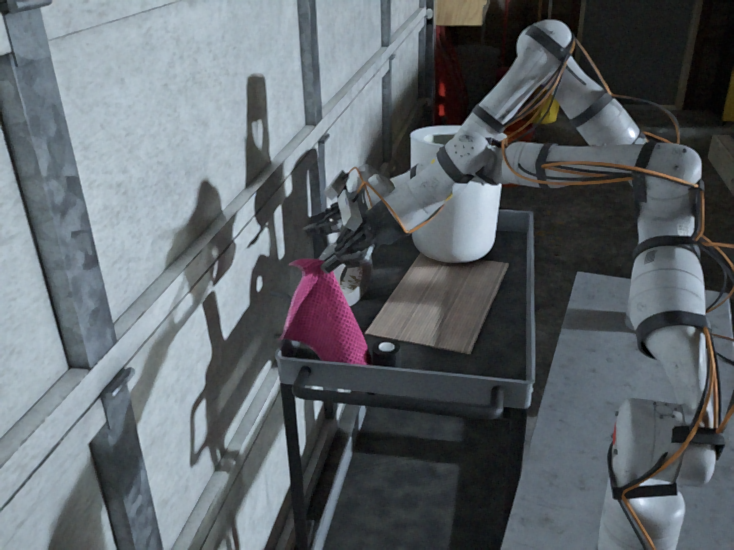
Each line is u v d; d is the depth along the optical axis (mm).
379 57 2722
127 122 1035
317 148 1942
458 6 4028
